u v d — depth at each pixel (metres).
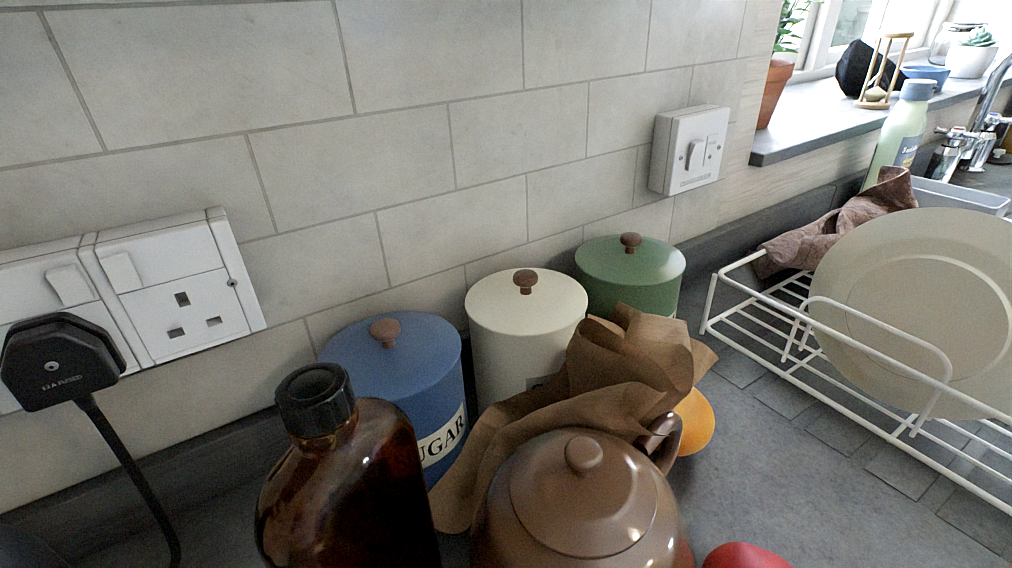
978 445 0.428
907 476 0.401
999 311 0.370
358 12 0.326
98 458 0.351
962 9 1.370
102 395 0.336
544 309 0.394
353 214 0.382
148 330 0.304
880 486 0.394
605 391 0.308
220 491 0.405
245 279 0.324
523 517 0.262
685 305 0.630
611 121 0.492
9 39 0.244
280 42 0.308
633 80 0.486
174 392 0.362
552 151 0.466
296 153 0.341
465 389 0.509
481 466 0.374
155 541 0.375
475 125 0.409
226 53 0.295
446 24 0.361
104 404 0.339
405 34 0.348
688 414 0.391
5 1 0.239
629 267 0.449
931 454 0.419
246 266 0.353
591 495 0.262
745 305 0.602
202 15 0.282
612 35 0.449
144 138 0.290
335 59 0.330
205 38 0.287
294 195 0.351
